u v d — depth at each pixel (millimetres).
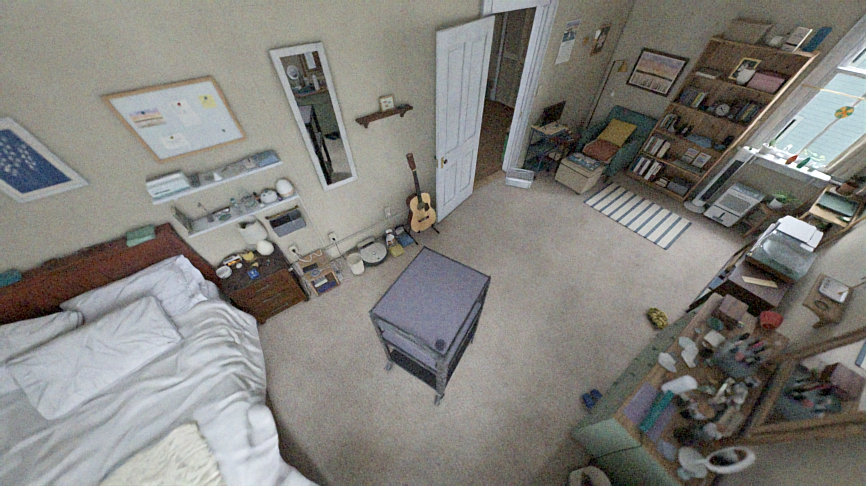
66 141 1541
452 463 2086
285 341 2688
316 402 2347
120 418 1650
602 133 4320
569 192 4200
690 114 3720
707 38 3312
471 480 2023
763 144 3280
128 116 1615
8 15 1219
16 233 1649
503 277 3185
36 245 1732
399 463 2085
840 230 2651
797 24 2785
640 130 4120
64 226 1754
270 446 1641
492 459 2102
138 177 1818
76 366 1654
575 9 3155
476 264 3305
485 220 3796
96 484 1458
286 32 1802
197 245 2311
